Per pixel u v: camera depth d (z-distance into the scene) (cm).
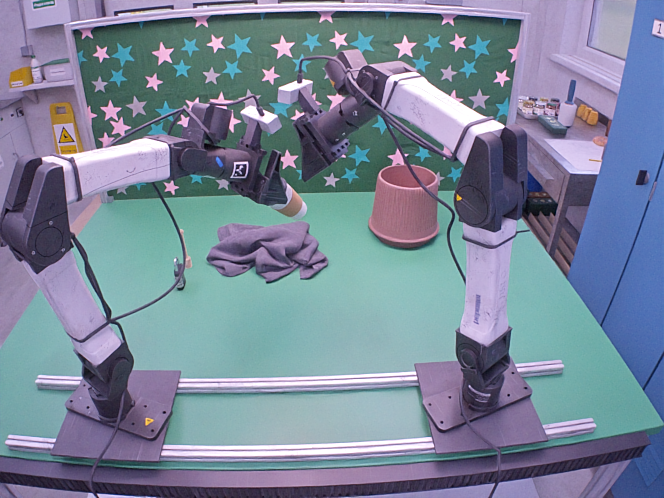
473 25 124.9
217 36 122.9
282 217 138.0
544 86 286.9
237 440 74.2
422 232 121.6
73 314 60.0
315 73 130.7
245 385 81.9
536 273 114.4
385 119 68.6
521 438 71.1
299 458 70.8
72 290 58.9
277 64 128.5
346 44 126.6
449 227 70.9
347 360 90.1
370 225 128.1
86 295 61.3
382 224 123.0
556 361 86.1
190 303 104.2
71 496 139.3
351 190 152.0
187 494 68.9
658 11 107.3
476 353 70.2
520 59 128.8
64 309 58.5
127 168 61.7
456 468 70.0
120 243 125.6
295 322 99.3
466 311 70.1
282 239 116.4
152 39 121.7
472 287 67.7
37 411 76.2
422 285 110.4
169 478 67.7
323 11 121.2
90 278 60.2
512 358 89.9
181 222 135.5
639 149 124.3
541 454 71.3
